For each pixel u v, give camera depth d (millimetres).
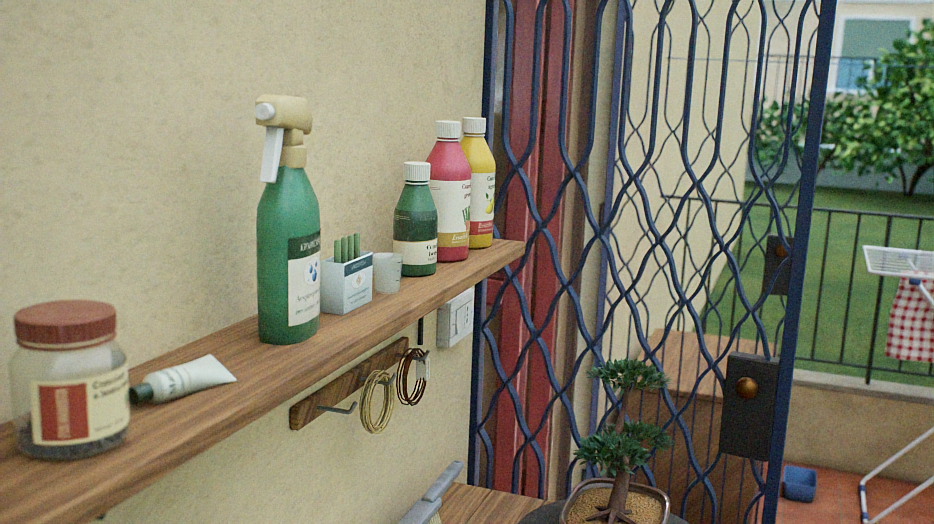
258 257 933
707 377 3279
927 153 12180
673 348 3601
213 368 826
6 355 732
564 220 2981
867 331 5897
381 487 1464
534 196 2952
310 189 953
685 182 4681
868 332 5875
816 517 3405
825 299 6685
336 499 1317
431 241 1256
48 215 757
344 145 1223
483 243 1457
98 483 634
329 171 1193
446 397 1701
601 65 2846
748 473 3122
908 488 3671
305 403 1174
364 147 1279
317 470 1252
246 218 1027
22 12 711
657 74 1573
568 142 2918
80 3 765
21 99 719
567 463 3087
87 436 664
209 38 930
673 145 4130
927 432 3561
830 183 13304
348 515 1360
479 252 1436
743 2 6723
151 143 866
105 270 827
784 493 3544
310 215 944
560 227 2941
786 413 1580
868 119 12100
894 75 11156
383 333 1039
